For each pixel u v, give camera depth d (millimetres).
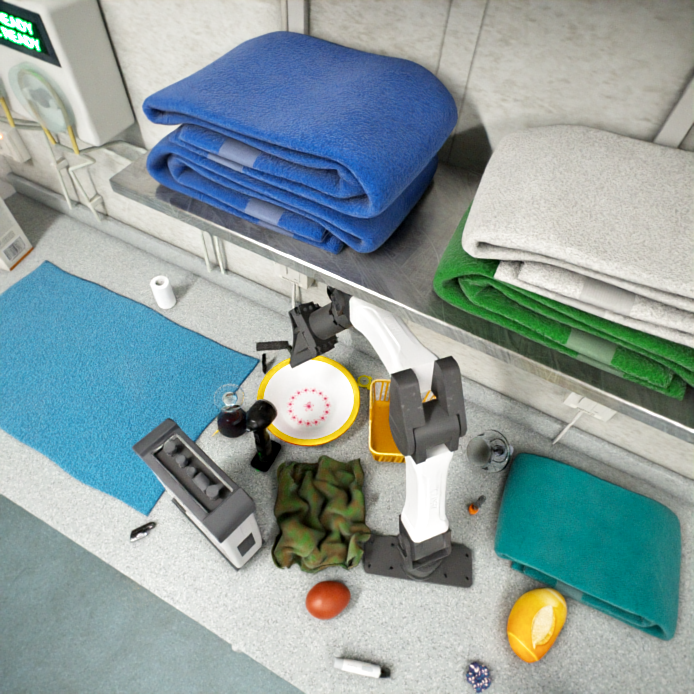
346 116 512
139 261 1317
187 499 686
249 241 599
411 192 626
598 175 507
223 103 539
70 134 923
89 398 1070
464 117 674
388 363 699
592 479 972
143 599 1641
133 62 887
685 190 494
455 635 854
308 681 803
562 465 987
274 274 1104
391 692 801
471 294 533
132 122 985
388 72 572
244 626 842
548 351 526
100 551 897
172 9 768
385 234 582
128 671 1526
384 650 834
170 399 1080
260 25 718
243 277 1226
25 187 1398
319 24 675
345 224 553
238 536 731
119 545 905
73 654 1544
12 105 968
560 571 870
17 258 1278
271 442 1032
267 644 829
